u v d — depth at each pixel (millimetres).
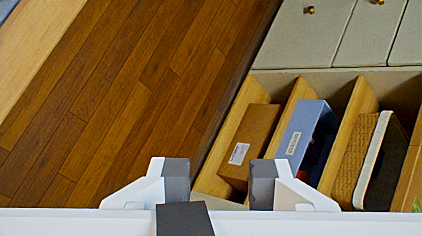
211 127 1850
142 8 1557
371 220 110
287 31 1843
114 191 1520
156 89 1625
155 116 1630
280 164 156
